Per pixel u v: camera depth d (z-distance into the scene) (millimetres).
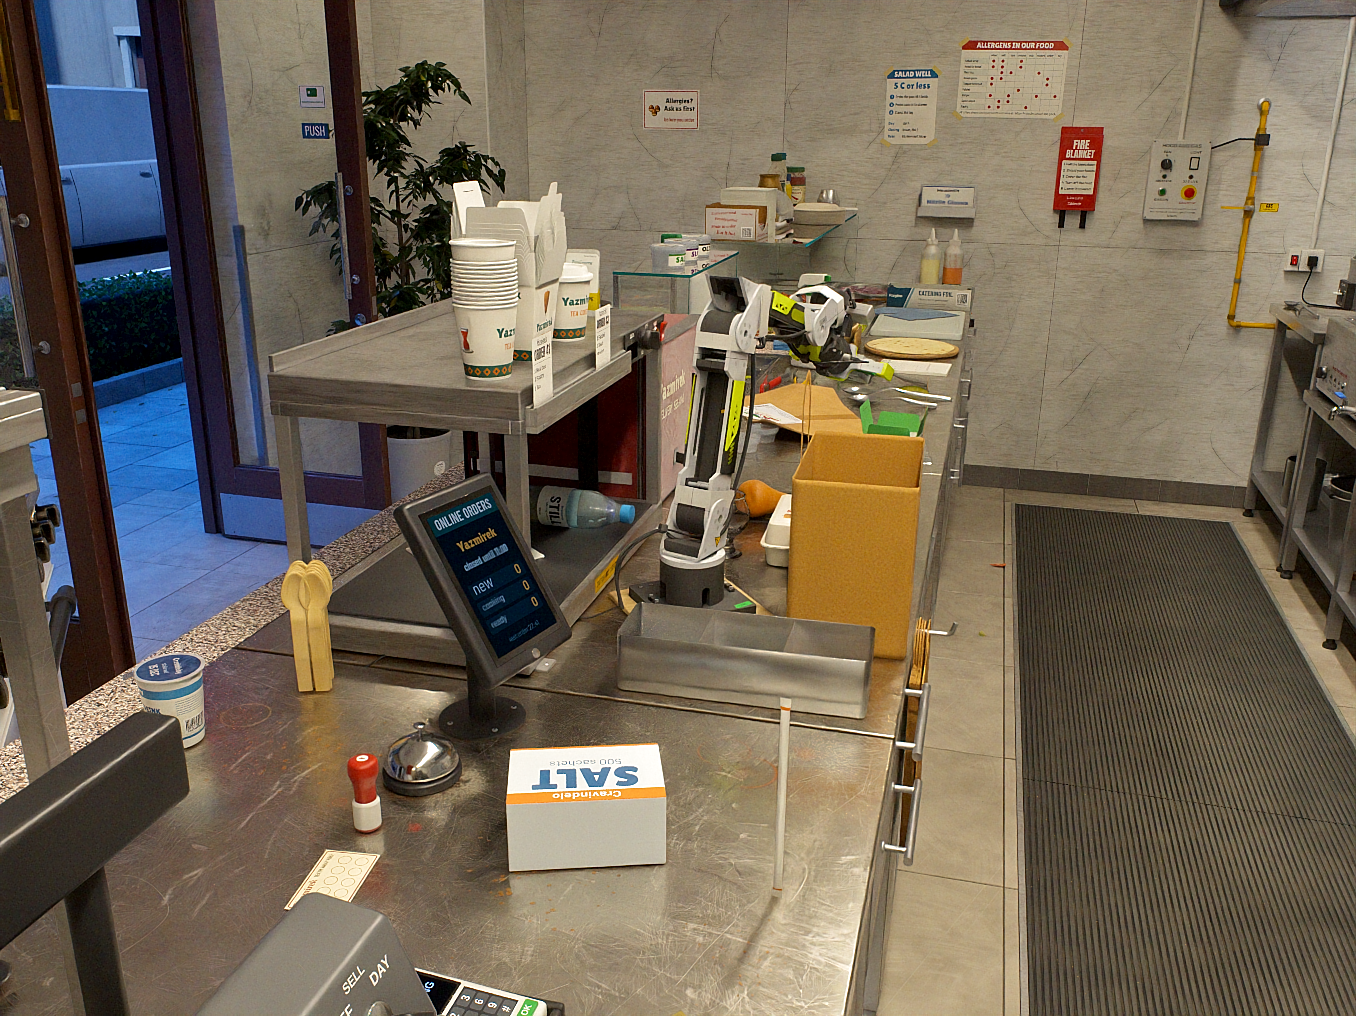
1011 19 4676
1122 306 4902
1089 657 3611
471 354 1401
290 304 4537
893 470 1726
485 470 2085
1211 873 2577
